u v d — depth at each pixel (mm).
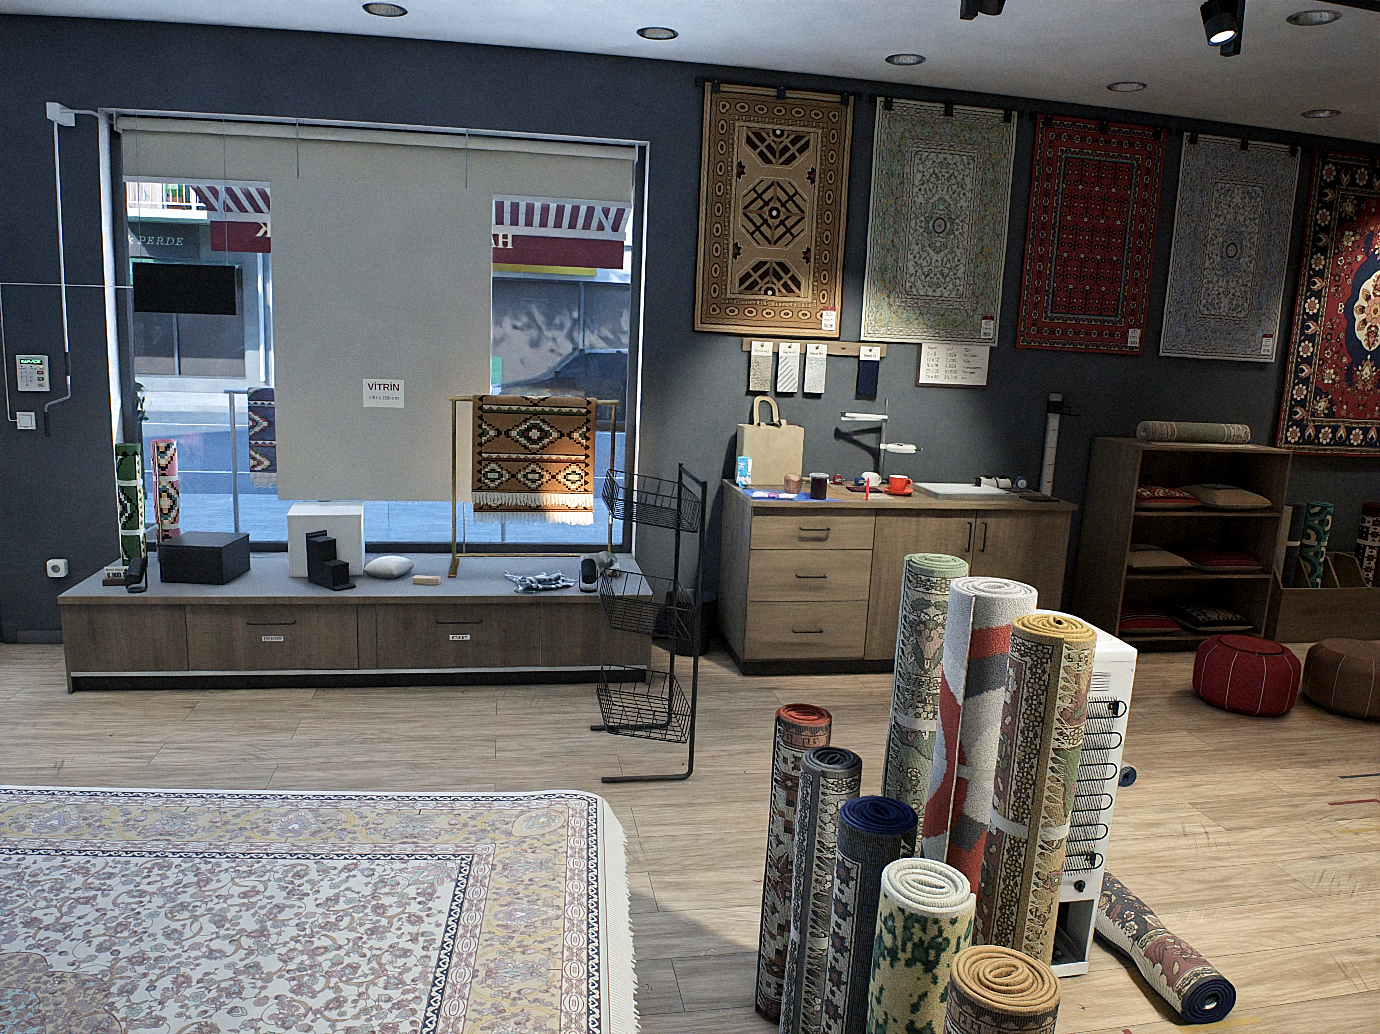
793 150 4873
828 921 1998
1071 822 2400
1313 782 3755
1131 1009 2400
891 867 1569
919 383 5244
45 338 4447
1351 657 4437
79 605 4045
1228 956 2625
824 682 4705
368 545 5031
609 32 4298
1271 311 5537
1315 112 4986
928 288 5142
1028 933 1653
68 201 4353
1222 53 3280
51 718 3843
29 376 4440
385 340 4742
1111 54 4214
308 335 4673
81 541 4650
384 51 4472
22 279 4380
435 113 4566
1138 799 3575
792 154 4876
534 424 4677
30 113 4252
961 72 4658
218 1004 1434
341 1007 1447
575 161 4815
